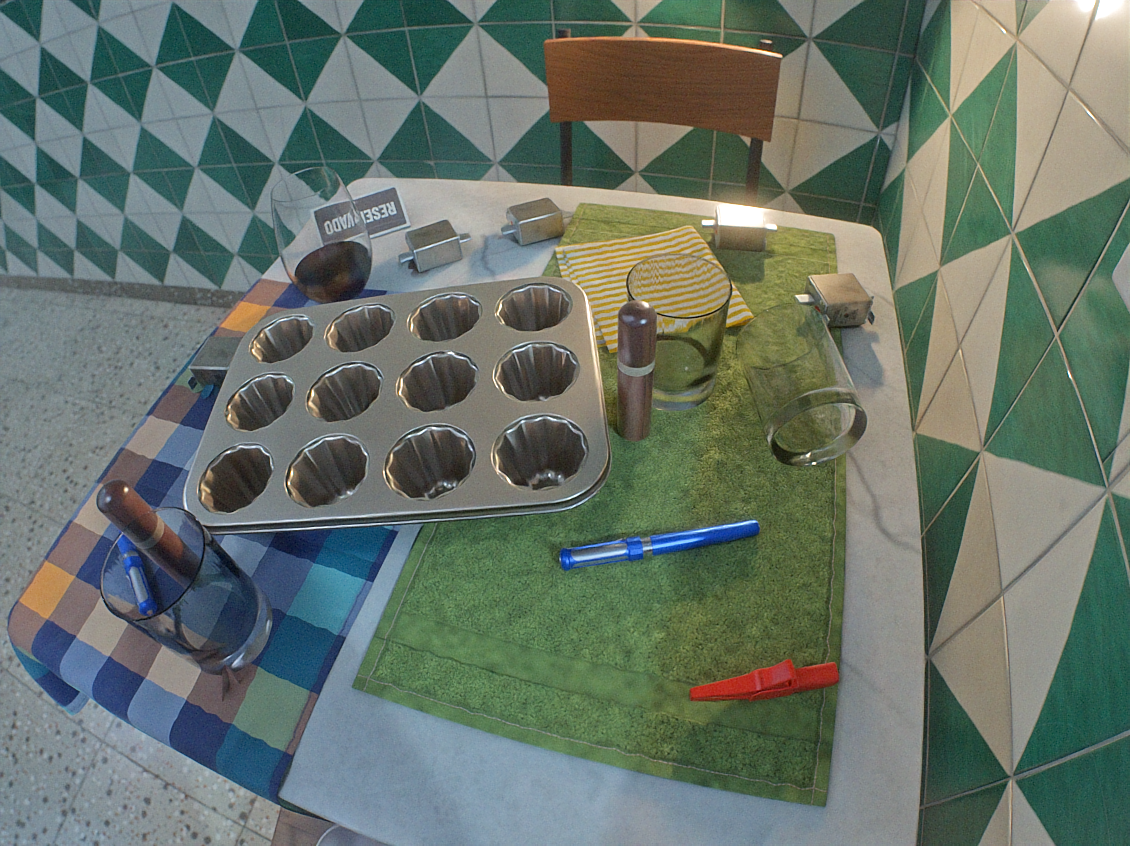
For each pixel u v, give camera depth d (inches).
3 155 62.57
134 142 56.16
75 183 63.53
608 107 38.56
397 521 15.41
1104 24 12.11
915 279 30.97
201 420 20.87
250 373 19.19
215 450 17.13
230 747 13.33
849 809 11.62
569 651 14.64
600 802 12.40
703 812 12.03
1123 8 11.06
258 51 45.01
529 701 13.90
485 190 29.48
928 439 26.10
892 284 35.74
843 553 15.61
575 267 24.14
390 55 43.16
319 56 44.41
